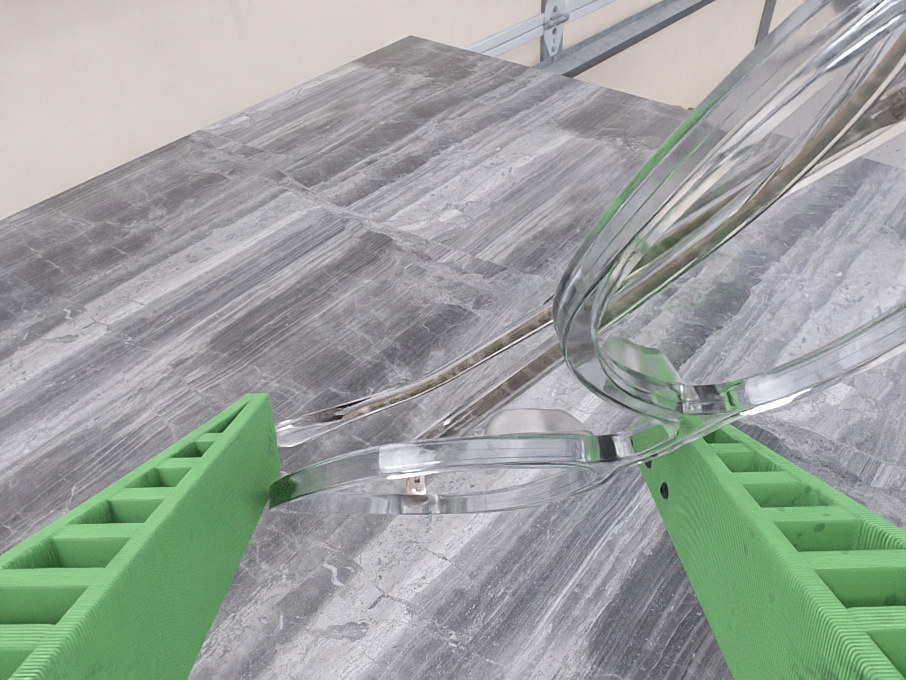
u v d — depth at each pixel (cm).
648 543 36.7
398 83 85.3
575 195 63.0
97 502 7.6
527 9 138.8
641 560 36.0
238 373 48.7
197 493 8.0
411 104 80.4
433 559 36.9
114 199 68.8
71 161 88.4
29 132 83.2
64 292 57.6
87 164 90.1
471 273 55.4
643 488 39.3
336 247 59.6
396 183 67.0
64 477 42.9
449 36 126.6
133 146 93.4
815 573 5.8
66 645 5.3
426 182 66.7
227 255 59.9
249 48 98.9
